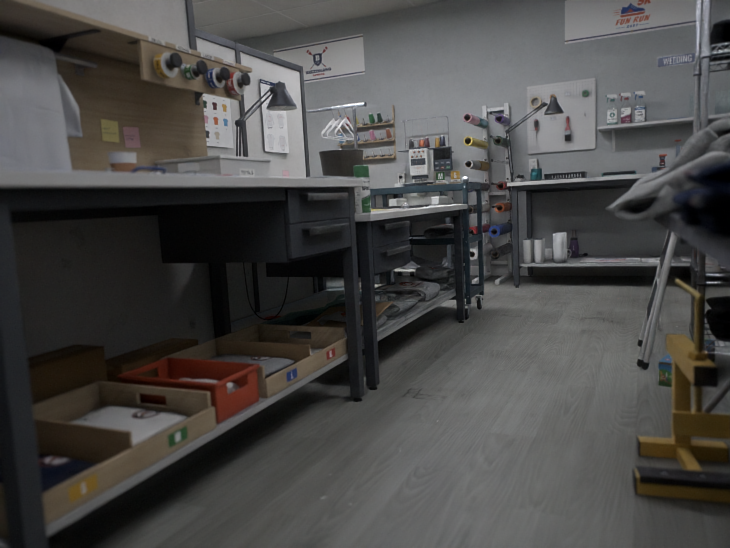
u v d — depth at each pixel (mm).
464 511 1580
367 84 6382
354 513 1598
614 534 1448
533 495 1646
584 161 5608
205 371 1998
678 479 1587
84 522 1637
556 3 5538
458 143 6066
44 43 1962
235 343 2338
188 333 2615
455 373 2798
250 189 1782
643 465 1793
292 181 1923
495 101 5866
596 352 3037
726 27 2463
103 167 2178
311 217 2094
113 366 2004
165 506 1695
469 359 3024
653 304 2683
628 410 2234
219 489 1776
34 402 1711
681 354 1682
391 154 6318
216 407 1738
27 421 1136
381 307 2914
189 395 1723
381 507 1621
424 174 5633
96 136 2151
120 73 2250
